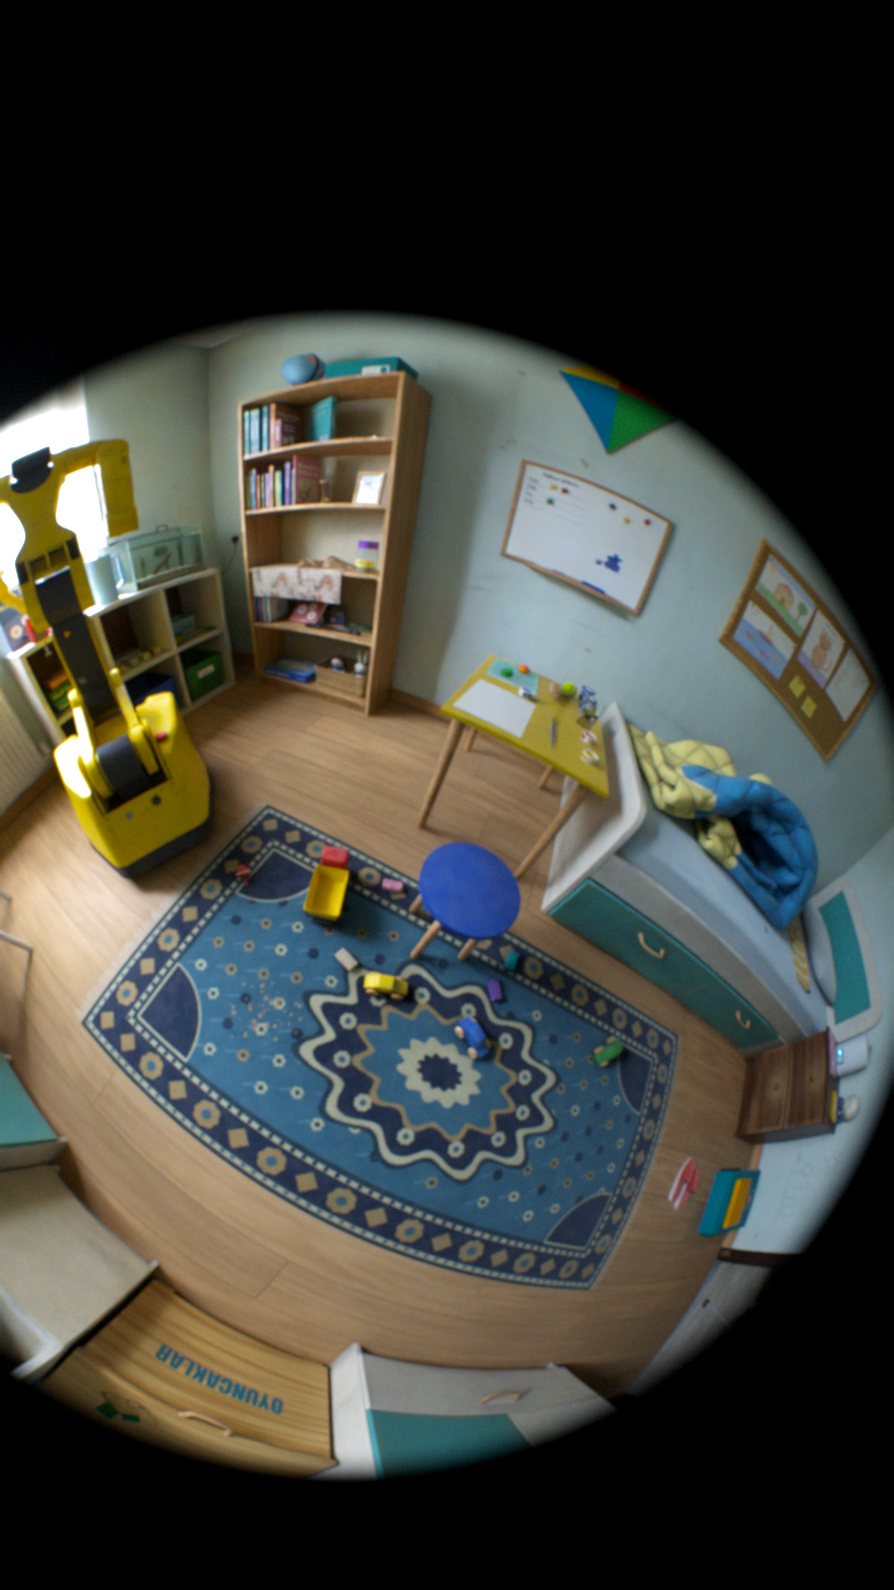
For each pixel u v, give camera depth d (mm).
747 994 614
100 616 1031
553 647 1042
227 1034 831
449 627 1239
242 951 954
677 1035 829
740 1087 651
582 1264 436
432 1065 817
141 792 904
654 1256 359
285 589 1179
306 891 1066
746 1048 704
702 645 561
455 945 997
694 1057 773
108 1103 693
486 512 685
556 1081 783
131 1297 357
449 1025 874
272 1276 491
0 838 1143
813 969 431
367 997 908
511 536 725
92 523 560
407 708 1702
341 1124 731
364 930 1009
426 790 1349
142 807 891
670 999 907
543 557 733
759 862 619
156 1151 648
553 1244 504
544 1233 532
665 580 482
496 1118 737
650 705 931
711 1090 685
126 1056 767
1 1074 562
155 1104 717
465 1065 816
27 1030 750
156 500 739
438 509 760
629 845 715
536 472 416
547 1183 621
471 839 1227
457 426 353
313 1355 323
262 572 1132
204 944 957
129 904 1015
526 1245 518
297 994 902
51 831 1168
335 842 1177
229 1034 832
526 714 819
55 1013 798
